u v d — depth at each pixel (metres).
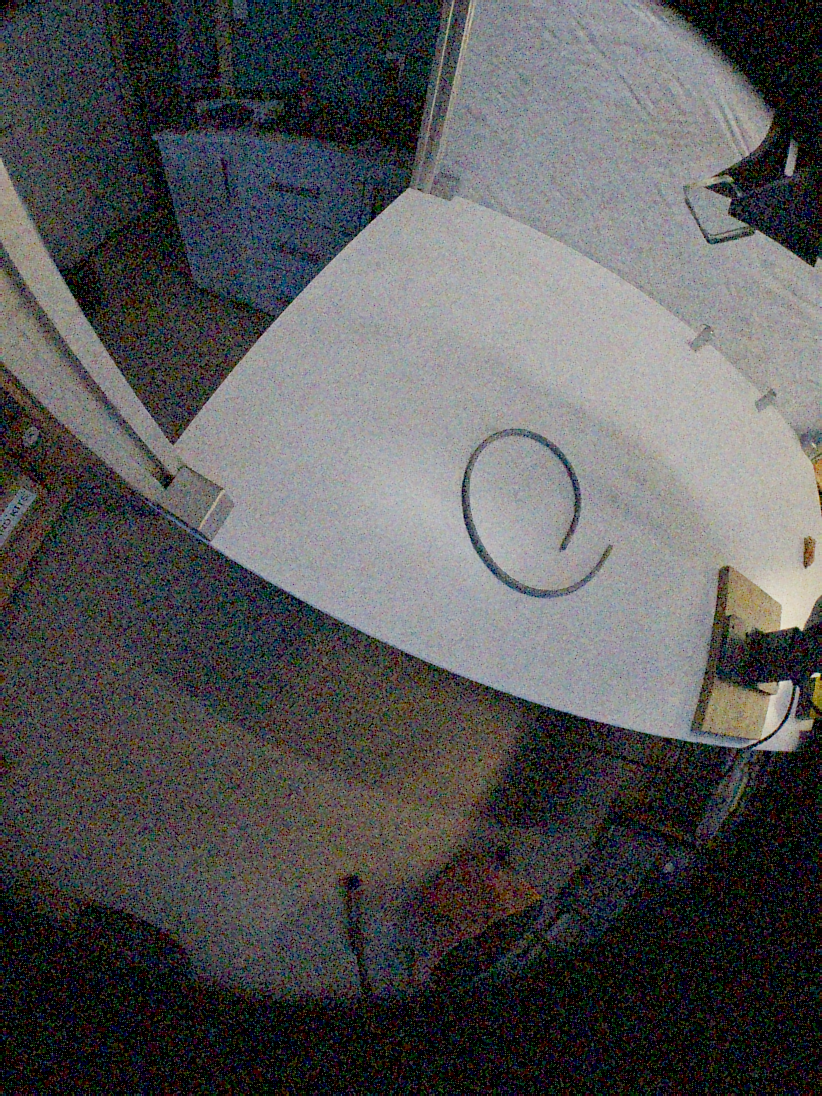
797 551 0.268
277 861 0.614
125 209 1.736
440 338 0.368
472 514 0.286
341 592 0.255
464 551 0.272
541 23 0.214
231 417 0.313
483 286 0.417
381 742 0.816
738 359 0.418
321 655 0.924
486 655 0.236
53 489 0.856
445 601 0.255
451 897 0.471
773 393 0.353
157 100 1.642
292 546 0.268
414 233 0.461
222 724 0.814
